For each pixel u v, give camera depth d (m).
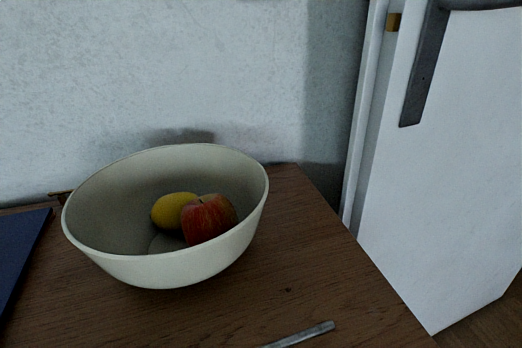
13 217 0.460
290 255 0.400
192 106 0.525
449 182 0.574
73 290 0.359
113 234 0.391
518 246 0.948
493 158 0.598
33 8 0.399
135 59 0.463
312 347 0.295
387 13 0.363
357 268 0.378
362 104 0.421
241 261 0.393
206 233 0.354
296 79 0.552
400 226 0.581
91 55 0.445
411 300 0.800
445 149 0.513
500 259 0.938
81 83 0.460
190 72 0.495
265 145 0.608
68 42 0.429
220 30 0.475
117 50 0.450
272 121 0.584
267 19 0.485
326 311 0.328
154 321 0.323
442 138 0.494
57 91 0.457
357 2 0.510
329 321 0.292
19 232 0.430
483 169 0.604
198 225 0.352
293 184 0.548
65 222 0.305
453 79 0.434
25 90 0.445
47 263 0.397
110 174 0.407
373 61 0.392
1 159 0.485
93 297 0.350
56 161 0.511
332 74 0.567
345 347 0.294
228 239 0.287
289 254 0.401
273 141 0.608
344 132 0.645
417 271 0.721
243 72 0.519
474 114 0.498
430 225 0.630
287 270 0.378
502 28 0.423
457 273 0.842
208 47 0.483
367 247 0.569
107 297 0.350
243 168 0.431
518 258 1.013
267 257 0.398
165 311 0.333
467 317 1.115
